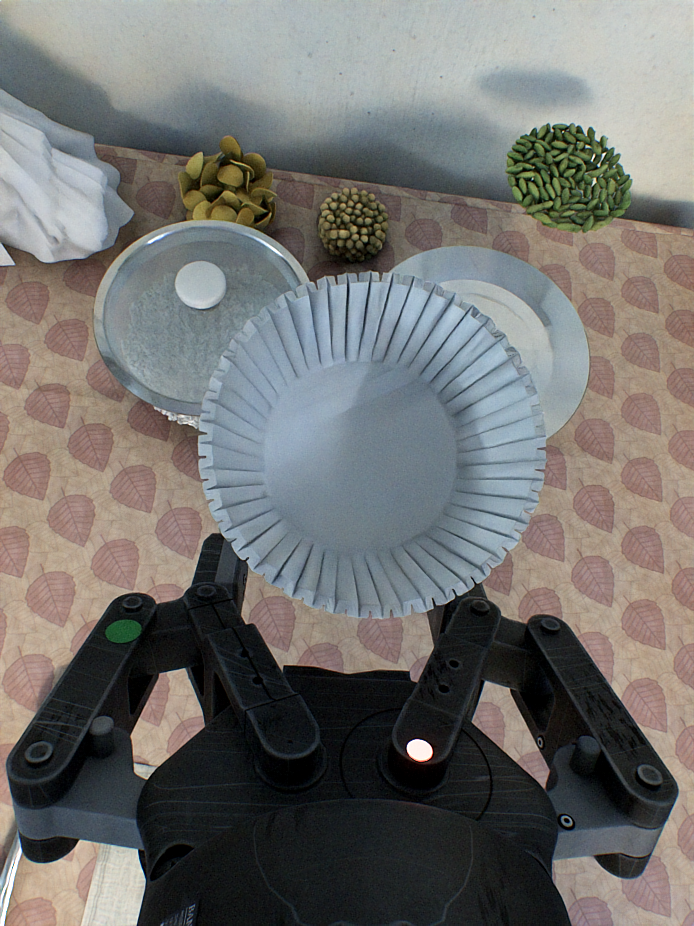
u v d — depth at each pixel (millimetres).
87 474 605
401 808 103
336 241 673
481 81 664
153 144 788
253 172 665
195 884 100
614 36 607
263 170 676
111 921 503
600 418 665
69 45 673
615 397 673
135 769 535
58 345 641
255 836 101
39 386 627
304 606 586
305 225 704
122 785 139
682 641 603
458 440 172
